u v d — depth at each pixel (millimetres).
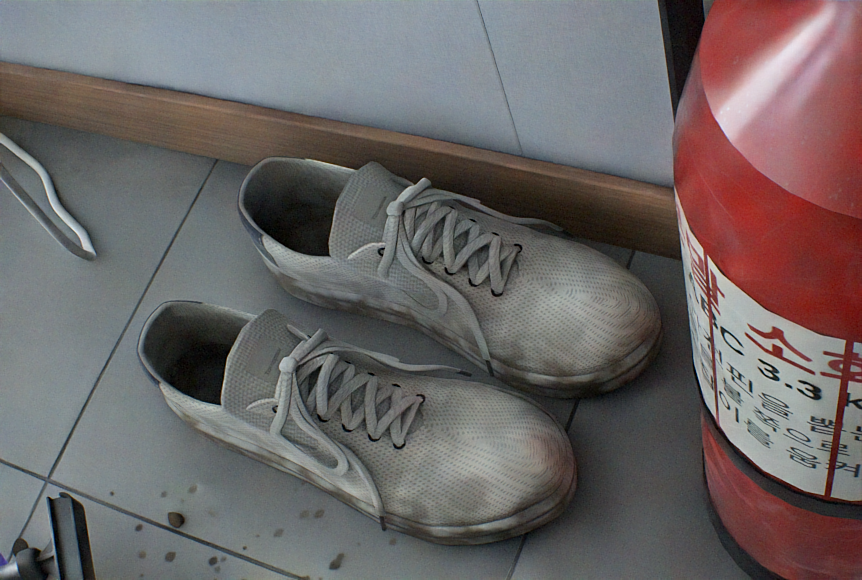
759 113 352
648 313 676
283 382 653
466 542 671
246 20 708
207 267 817
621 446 689
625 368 680
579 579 656
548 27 609
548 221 760
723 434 515
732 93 360
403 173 778
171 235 838
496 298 690
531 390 710
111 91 832
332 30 685
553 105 667
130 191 867
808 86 340
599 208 723
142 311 811
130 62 805
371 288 727
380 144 757
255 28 712
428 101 712
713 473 585
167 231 840
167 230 841
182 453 750
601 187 702
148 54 787
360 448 657
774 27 352
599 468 686
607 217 728
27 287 845
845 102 334
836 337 374
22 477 767
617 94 636
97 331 812
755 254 373
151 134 867
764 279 376
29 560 680
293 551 702
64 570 680
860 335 368
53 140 912
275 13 691
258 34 717
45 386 799
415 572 679
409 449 656
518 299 689
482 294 692
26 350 818
